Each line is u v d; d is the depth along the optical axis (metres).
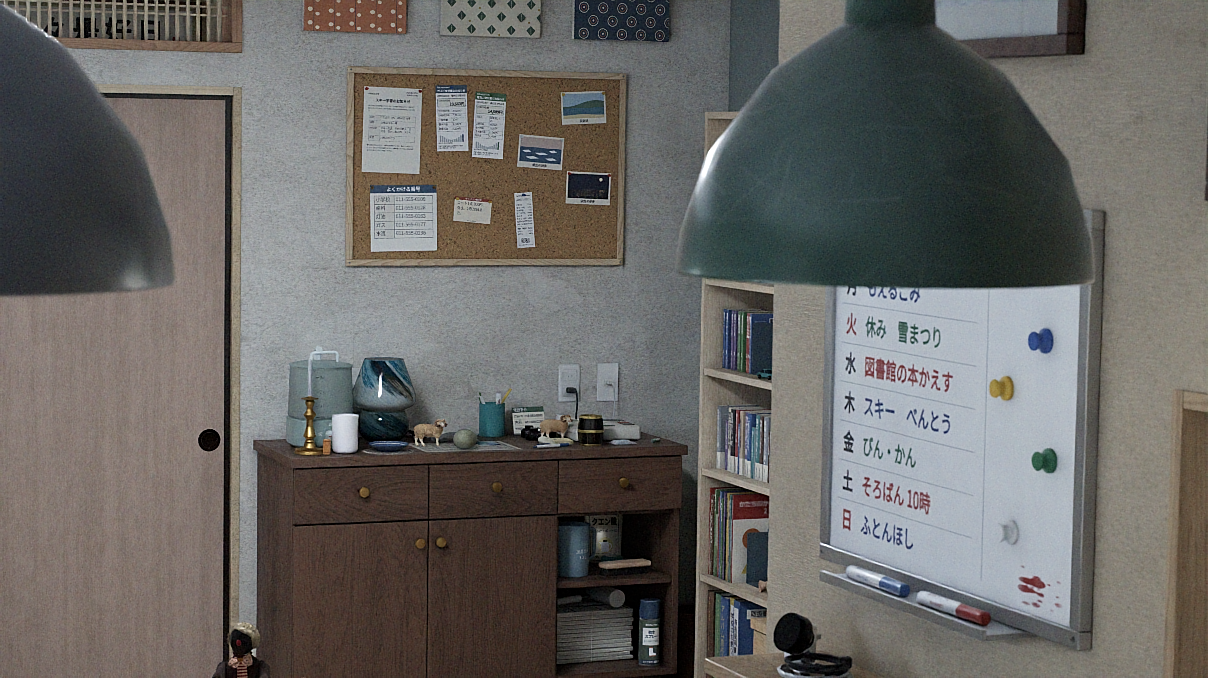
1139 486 2.635
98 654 7.501
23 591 7.404
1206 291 2.521
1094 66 2.703
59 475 7.416
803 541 3.371
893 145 1.530
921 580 3.035
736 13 8.031
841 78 1.566
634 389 8.055
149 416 7.501
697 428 8.147
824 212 1.526
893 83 1.555
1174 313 2.573
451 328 7.811
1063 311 2.744
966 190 1.526
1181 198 2.559
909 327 3.066
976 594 2.926
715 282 7.481
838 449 3.245
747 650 7.425
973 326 2.924
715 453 7.604
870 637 3.197
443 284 7.790
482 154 7.789
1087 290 2.689
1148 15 2.608
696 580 7.631
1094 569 2.717
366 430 7.534
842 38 1.602
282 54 7.546
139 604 7.535
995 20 2.871
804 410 3.363
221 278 7.549
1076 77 2.736
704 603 7.630
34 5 10.824
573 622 7.729
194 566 7.588
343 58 7.616
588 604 7.856
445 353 7.810
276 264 7.590
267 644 7.514
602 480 7.552
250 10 7.499
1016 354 2.836
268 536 7.485
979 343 2.911
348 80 7.609
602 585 7.603
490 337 7.860
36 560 7.411
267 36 7.524
